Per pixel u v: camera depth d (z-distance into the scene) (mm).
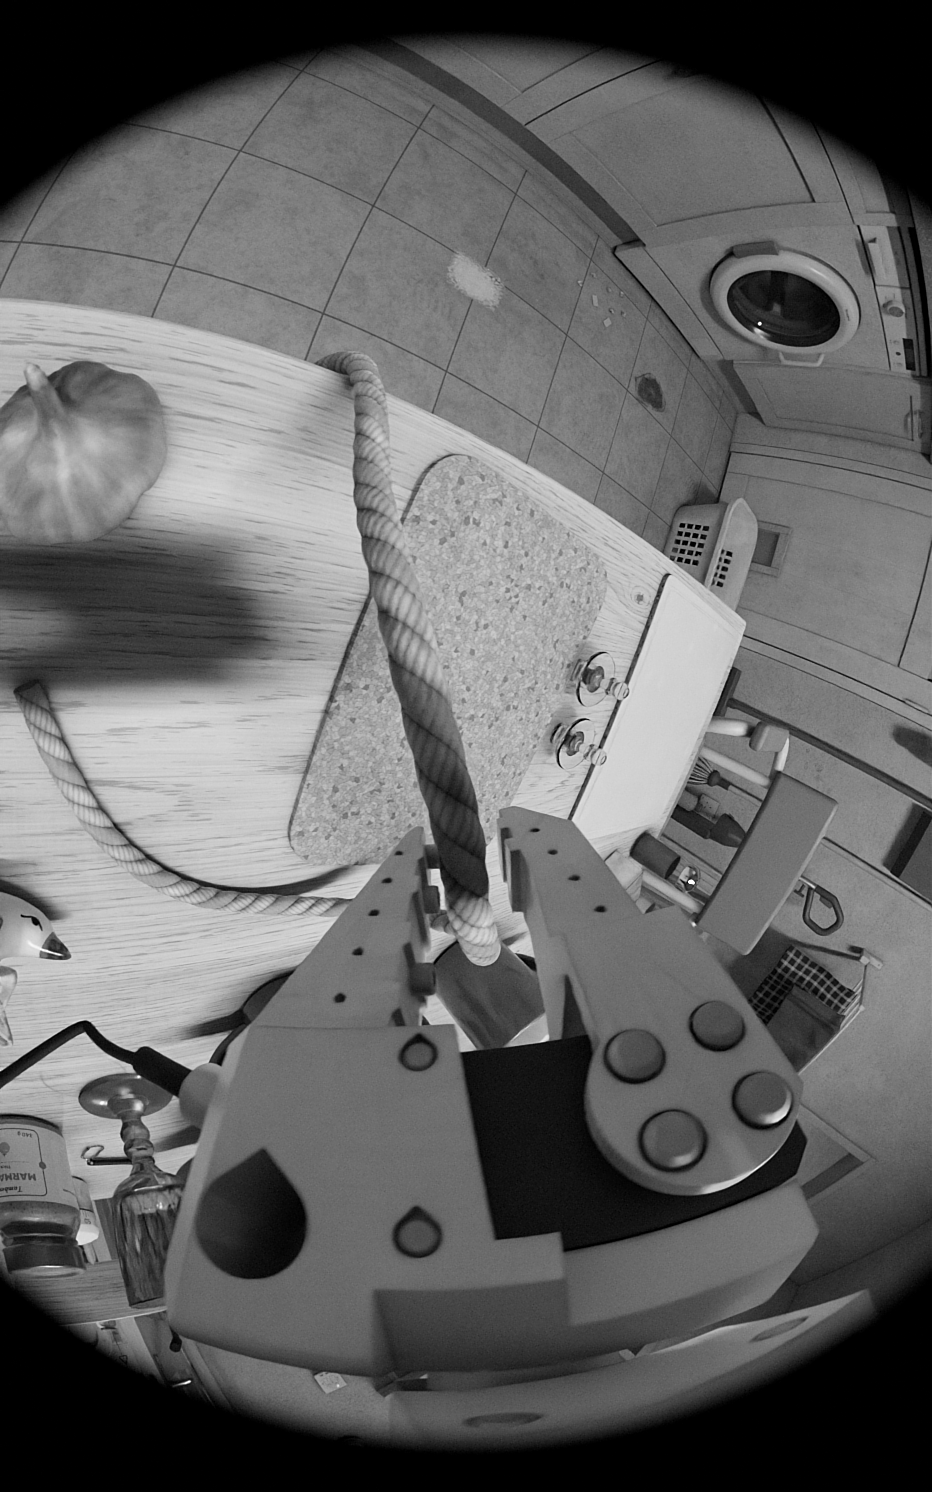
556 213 684
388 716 217
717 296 795
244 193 380
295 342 613
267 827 205
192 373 105
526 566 227
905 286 403
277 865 218
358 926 74
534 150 499
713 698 461
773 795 678
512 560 219
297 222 467
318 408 137
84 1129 193
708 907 757
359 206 498
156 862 174
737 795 1624
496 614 229
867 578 1199
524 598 235
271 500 145
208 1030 233
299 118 305
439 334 750
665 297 935
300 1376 509
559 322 876
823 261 499
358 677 197
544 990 76
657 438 1270
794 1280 885
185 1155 275
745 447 1489
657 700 375
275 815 205
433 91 334
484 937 106
